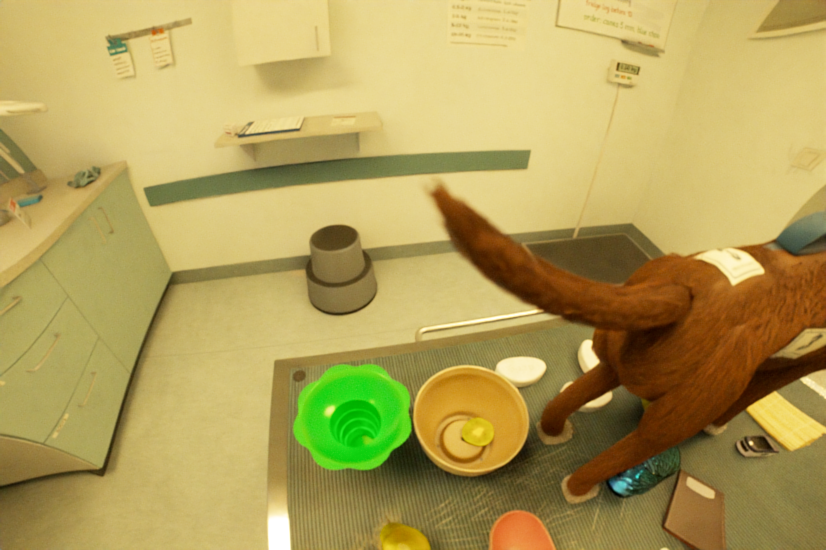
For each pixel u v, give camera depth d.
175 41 1.165
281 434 0.521
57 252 0.959
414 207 2.019
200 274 2.008
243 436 1.301
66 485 1.005
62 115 1.190
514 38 1.467
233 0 0.988
